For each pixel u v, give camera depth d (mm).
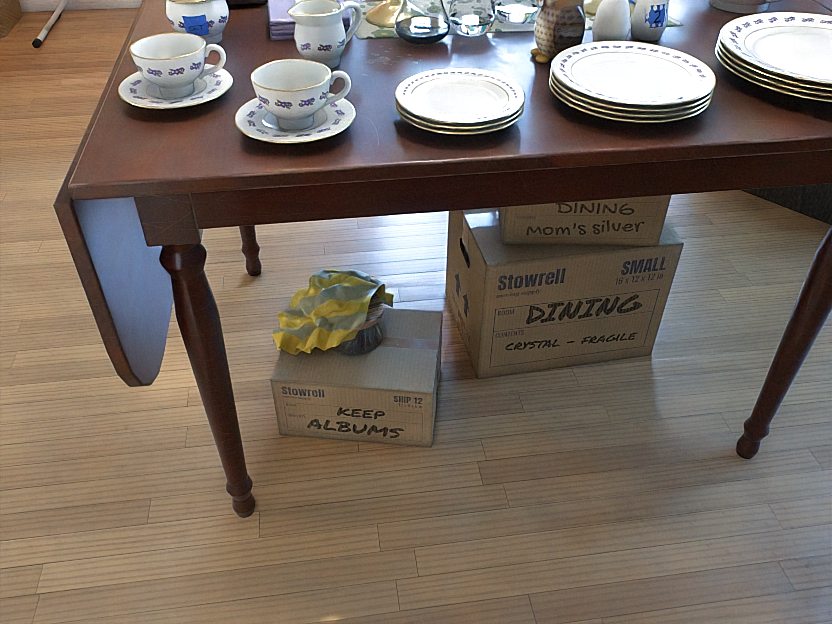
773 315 1786
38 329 1733
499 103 887
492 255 1433
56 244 2000
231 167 806
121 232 973
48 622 1187
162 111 913
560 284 1477
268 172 800
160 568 1261
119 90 918
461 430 1501
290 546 1295
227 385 1123
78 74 2892
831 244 1122
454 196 940
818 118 907
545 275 1453
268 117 878
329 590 1232
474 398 1570
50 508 1353
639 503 1368
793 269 1930
